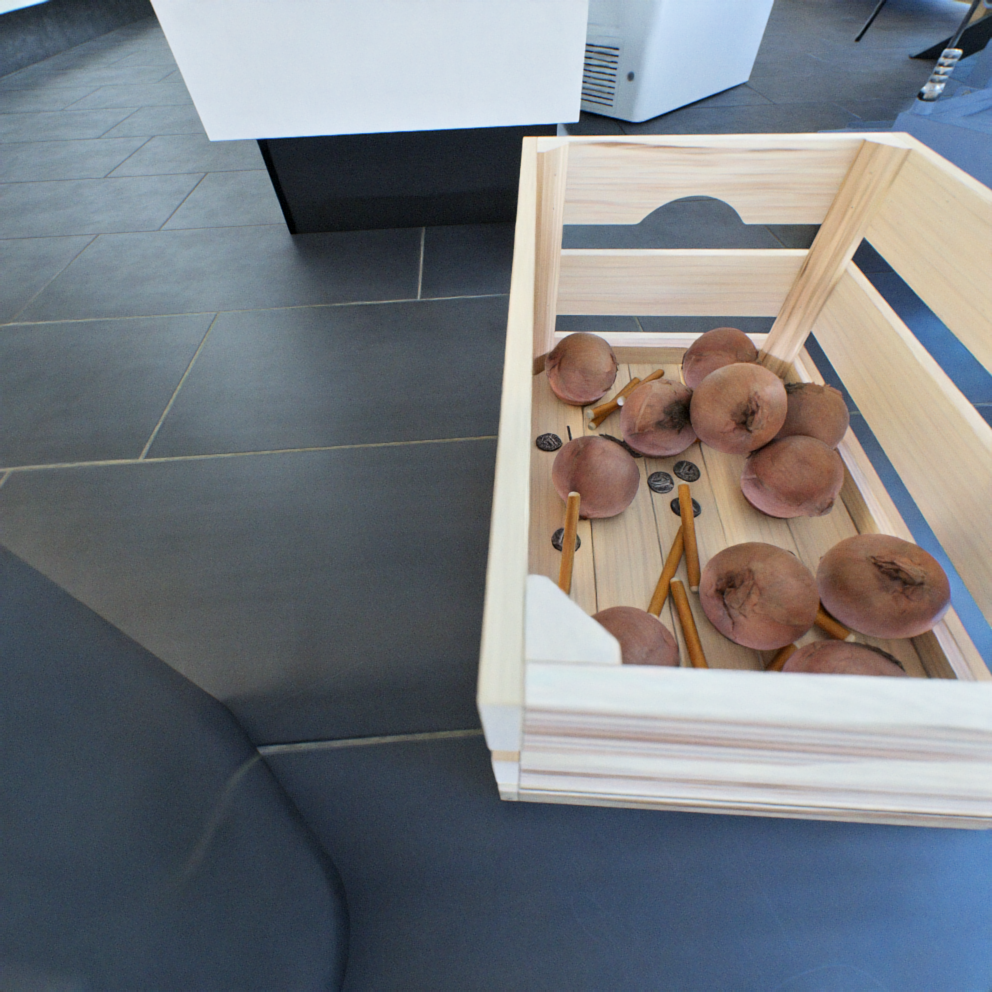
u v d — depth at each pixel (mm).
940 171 336
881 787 192
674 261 463
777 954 271
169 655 387
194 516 474
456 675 372
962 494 312
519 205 313
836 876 292
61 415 574
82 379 616
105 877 105
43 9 1940
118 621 407
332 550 446
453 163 798
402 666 377
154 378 614
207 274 782
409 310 700
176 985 114
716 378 379
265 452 527
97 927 97
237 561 441
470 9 641
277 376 610
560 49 679
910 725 117
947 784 187
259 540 455
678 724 127
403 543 449
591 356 458
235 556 444
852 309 424
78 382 613
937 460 331
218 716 297
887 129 696
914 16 2047
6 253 848
